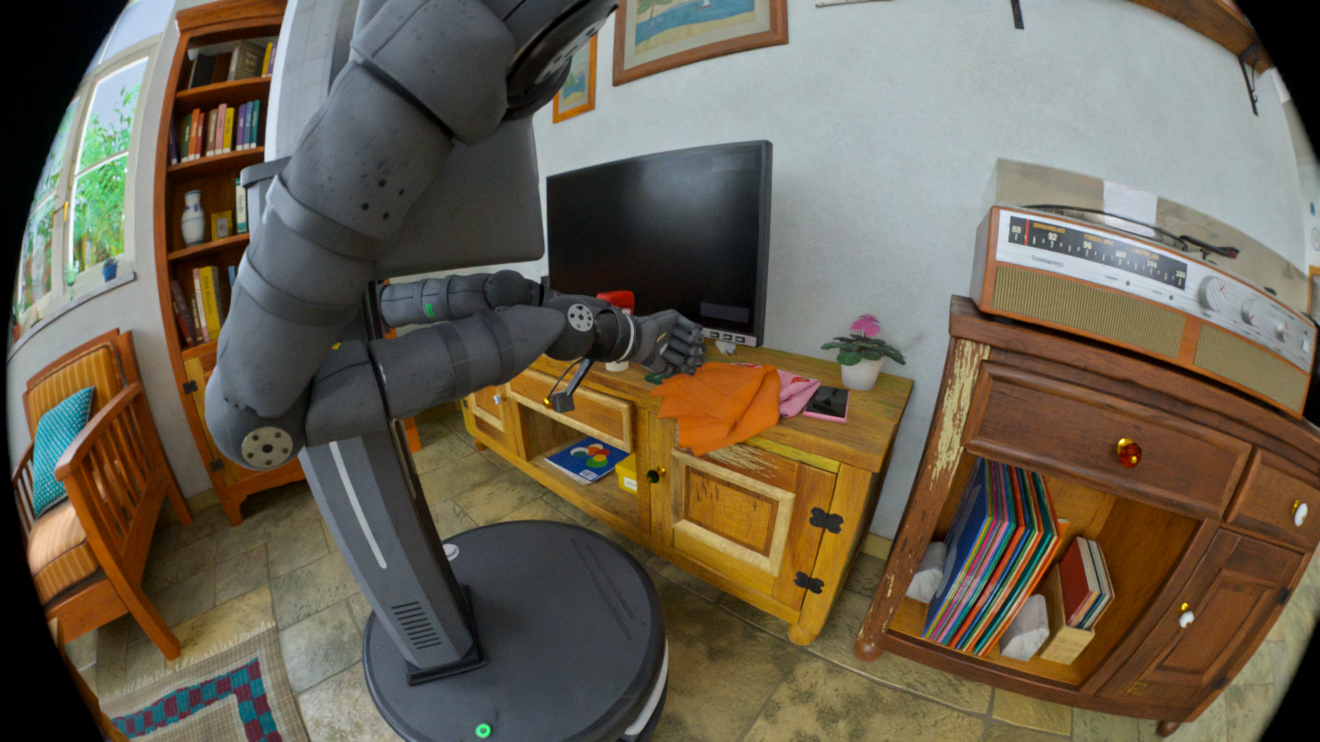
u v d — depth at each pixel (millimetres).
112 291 413
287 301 152
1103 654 384
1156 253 241
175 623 407
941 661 576
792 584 714
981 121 588
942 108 628
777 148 890
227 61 509
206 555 684
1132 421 309
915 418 882
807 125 825
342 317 193
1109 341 313
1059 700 415
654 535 928
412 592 386
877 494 911
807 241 926
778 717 612
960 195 676
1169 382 262
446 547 675
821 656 743
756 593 780
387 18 110
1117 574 457
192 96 402
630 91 1083
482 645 496
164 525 682
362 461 321
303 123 205
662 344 556
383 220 176
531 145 280
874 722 571
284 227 137
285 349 165
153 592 427
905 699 606
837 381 817
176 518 740
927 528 551
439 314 542
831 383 805
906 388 785
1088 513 612
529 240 316
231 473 844
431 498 1224
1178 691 218
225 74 533
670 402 708
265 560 777
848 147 788
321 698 483
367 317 324
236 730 290
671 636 809
